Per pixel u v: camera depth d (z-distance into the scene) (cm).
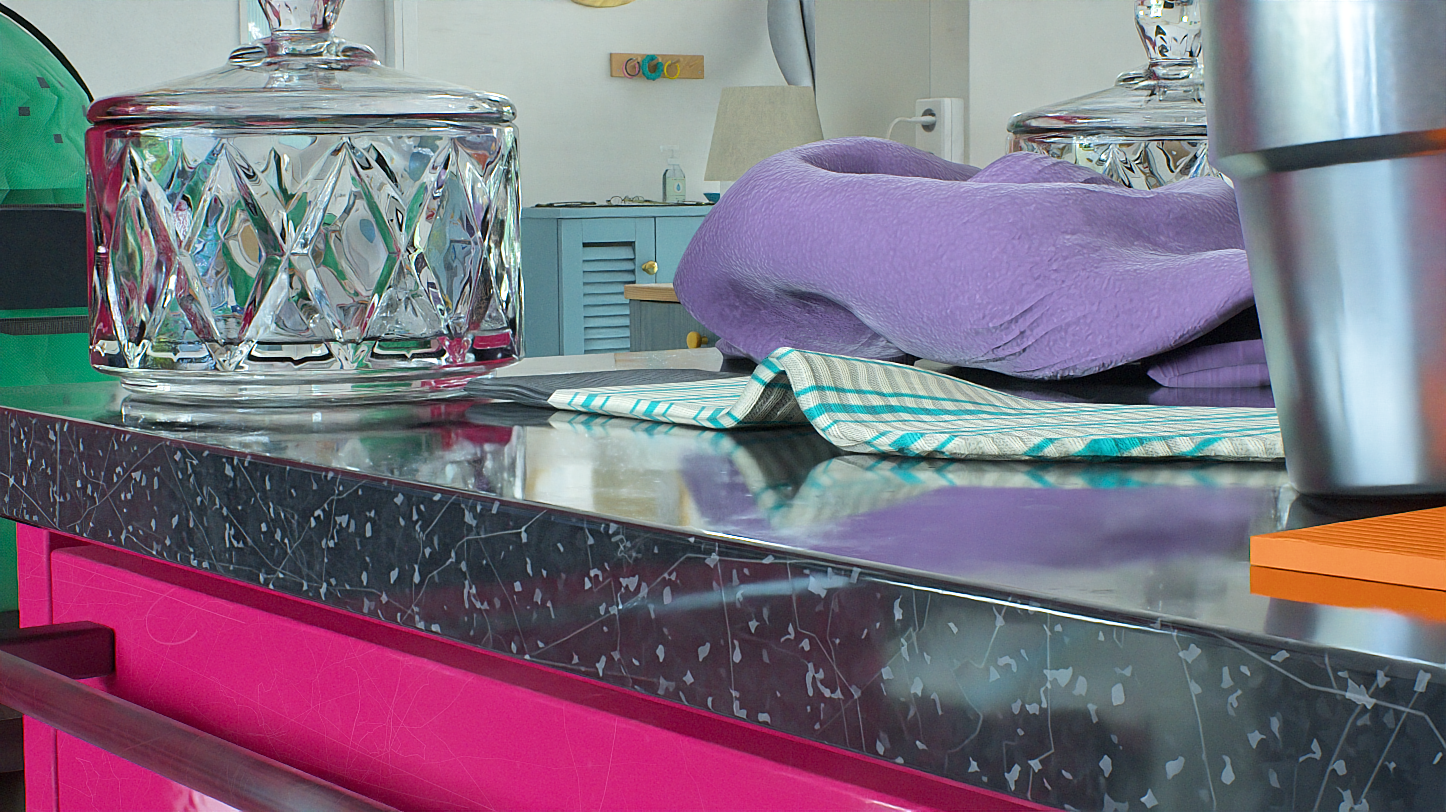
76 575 67.8
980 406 55.1
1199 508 42.6
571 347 582.8
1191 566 36.2
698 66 643.1
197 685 61.7
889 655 36.4
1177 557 37.1
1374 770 29.3
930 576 35.8
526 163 616.9
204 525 55.5
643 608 41.5
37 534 69.9
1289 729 30.3
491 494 45.7
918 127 419.0
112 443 59.5
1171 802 32.0
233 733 60.2
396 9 592.2
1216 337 69.3
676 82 641.2
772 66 658.4
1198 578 35.1
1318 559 35.3
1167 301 66.9
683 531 40.7
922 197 69.3
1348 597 33.4
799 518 41.9
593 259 586.4
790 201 70.9
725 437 55.5
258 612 58.8
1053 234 68.2
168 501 57.0
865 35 438.4
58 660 64.9
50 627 65.7
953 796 40.2
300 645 57.0
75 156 184.5
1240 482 46.2
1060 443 49.6
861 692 37.0
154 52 562.5
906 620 36.0
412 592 47.9
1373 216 40.8
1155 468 48.6
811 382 53.5
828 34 446.7
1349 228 41.1
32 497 64.0
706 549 40.0
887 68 434.1
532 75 616.3
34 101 181.3
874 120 437.8
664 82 639.0
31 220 179.6
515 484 47.1
